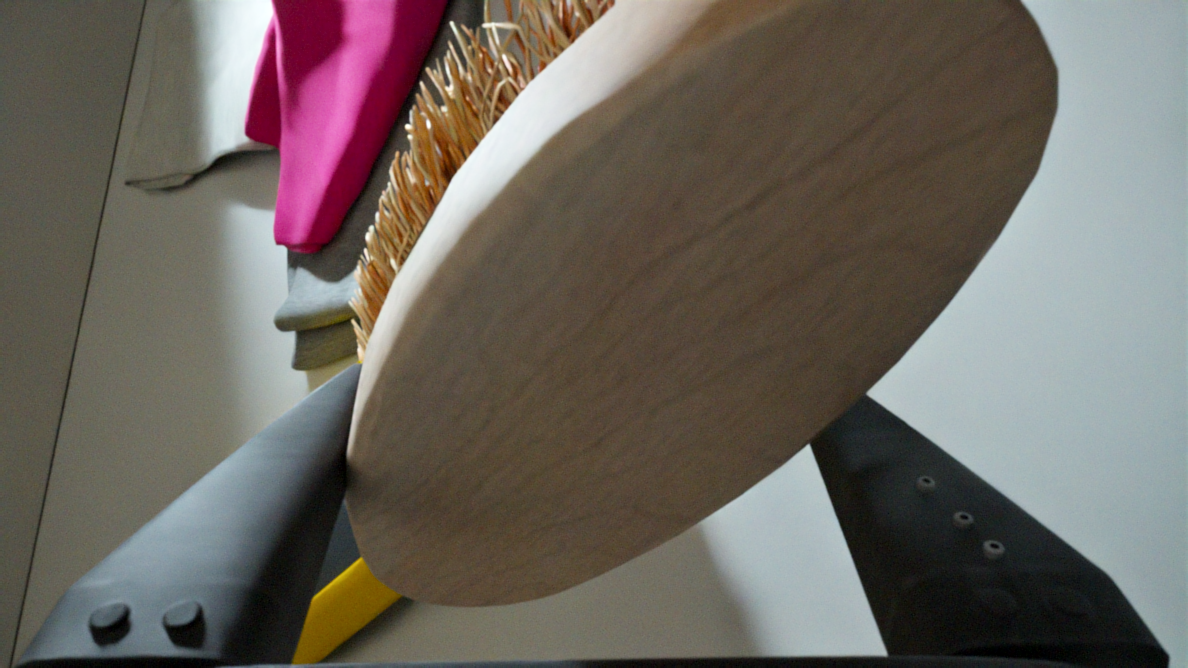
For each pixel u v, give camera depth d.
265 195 0.480
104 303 0.583
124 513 0.505
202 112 0.529
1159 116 0.215
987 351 0.229
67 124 0.601
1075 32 0.231
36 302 0.580
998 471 0.221
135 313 0.551
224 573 0.111
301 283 0.419
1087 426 0.211
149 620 0.104
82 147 0.609
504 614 0.312
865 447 0.138
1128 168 0.217
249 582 0.111
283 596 0.114
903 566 0.114
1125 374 0.208
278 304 0.448
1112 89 0.223
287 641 0.114
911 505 0.124
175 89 0.559
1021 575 0.110
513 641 0.307
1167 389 0.202
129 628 0.103
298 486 0.130
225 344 0.473
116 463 0.525
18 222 0.574
